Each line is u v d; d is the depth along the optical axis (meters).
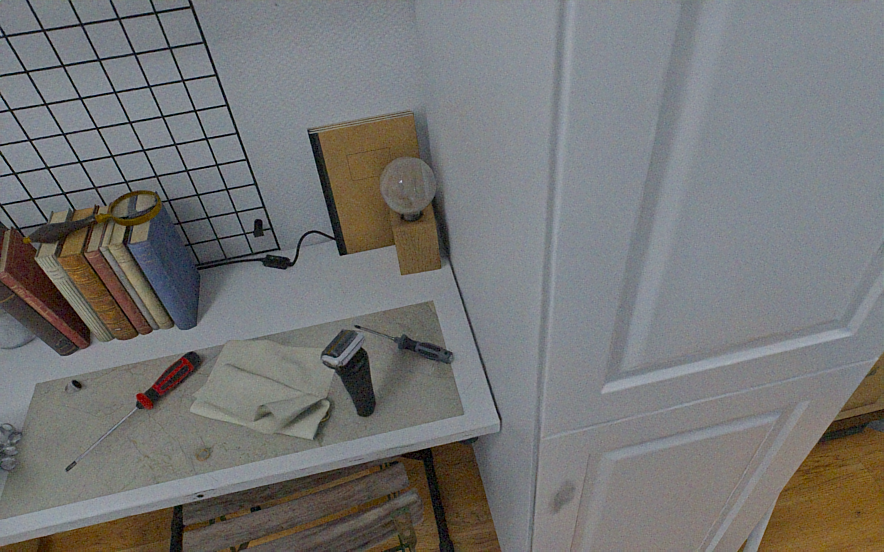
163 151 1.012
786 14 0.354
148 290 1.006
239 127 1.010
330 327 1.046
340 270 1.143
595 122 0.379
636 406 0.644
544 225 0.461
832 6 0.357
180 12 0.869
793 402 0.719
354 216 1.126
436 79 0.853
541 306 0.527
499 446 1.000
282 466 0.875
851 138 0.436
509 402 0.801
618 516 0.861
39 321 0.983
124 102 0.942
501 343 0.768
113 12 0.852
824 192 0.470
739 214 0.467
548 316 0.511
